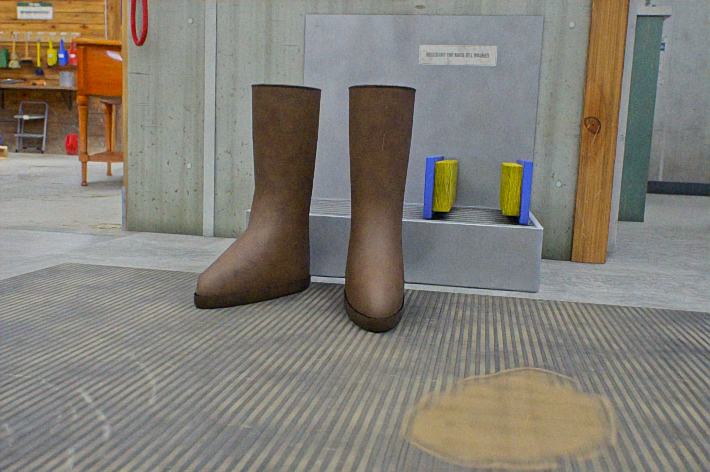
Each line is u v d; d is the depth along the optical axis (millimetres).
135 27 1891
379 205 1141
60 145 8899
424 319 1104
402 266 1130
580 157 1734
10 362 816
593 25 1689
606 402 764
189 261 1546
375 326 1008
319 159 1865
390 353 914
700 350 991
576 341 1011
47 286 1227
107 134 4684
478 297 1286
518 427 684
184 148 1936
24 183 3670
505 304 1237
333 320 1073
